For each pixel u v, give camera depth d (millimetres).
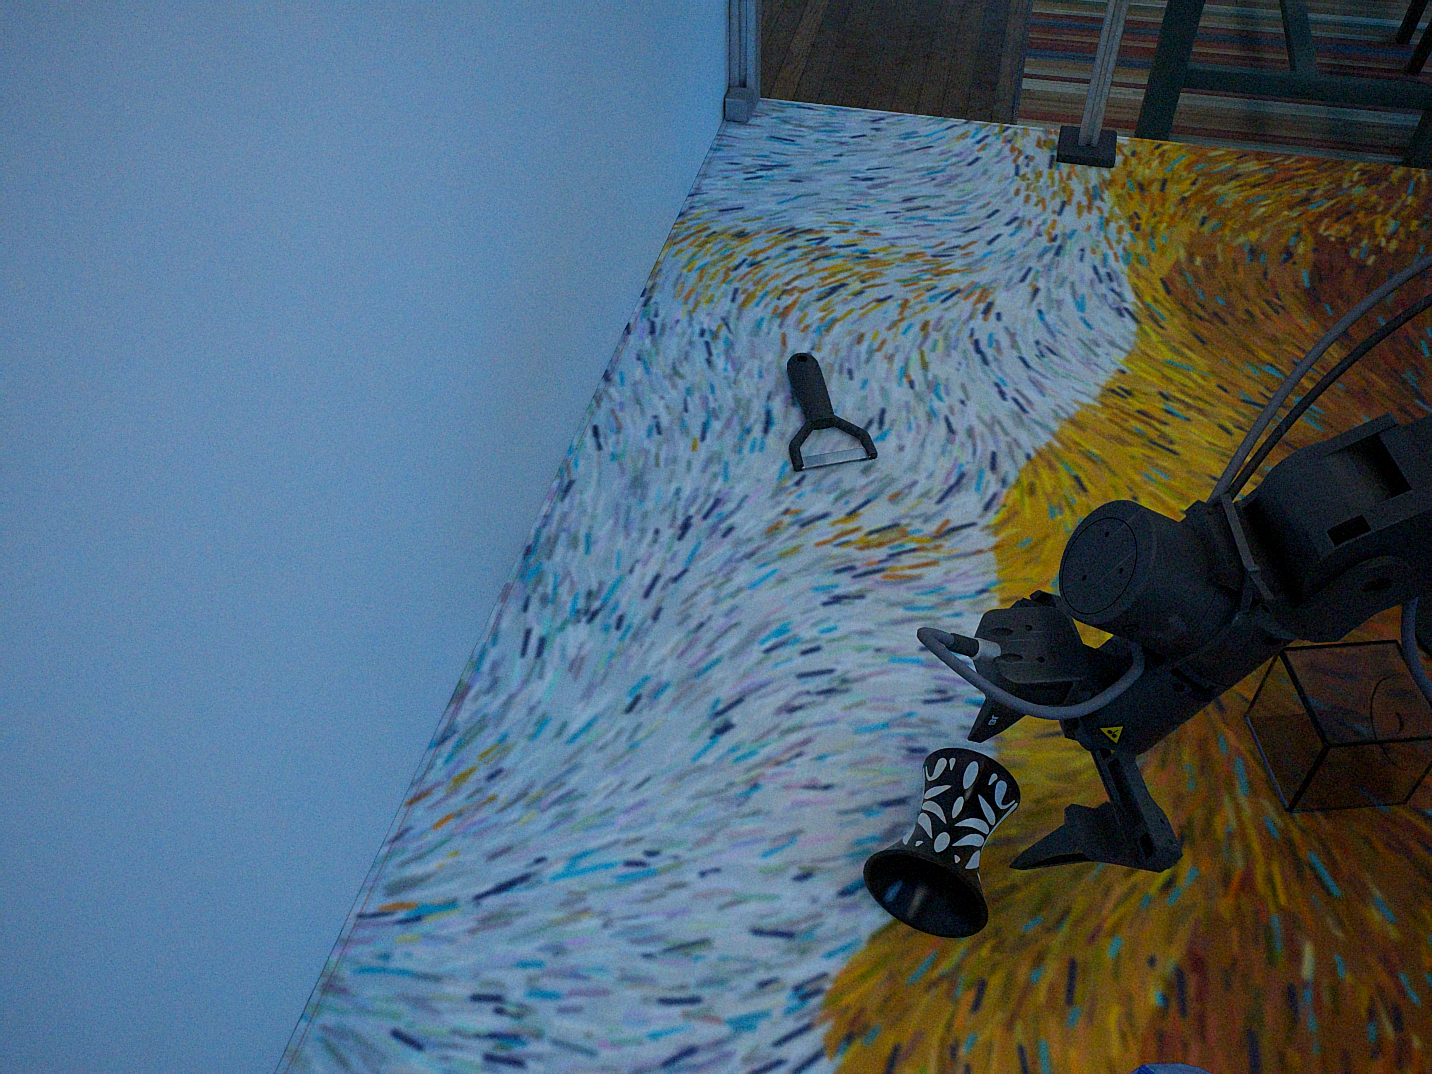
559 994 749
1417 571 576
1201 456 1052
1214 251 1250
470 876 802
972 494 1026
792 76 3058
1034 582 961
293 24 564
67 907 511
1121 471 1041
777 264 1246
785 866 803
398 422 738
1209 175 1344
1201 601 591
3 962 479
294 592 651
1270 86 2653
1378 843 808
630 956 764
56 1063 521
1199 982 748
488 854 812
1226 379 1118
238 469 581
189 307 524
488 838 820
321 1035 735
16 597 453
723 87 1411
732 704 889
